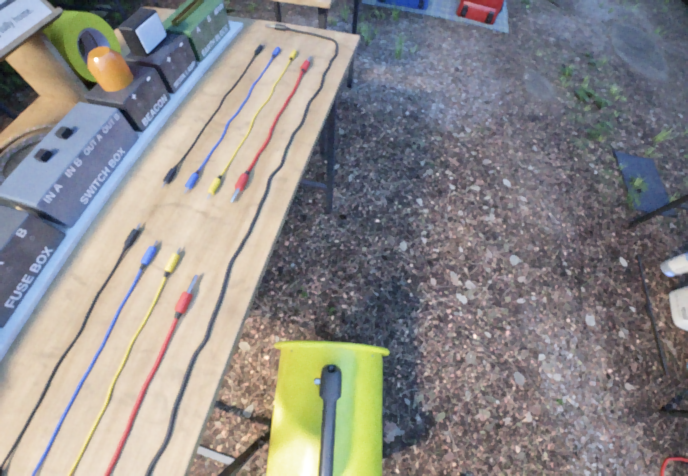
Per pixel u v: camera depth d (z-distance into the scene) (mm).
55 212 391
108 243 428
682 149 1678
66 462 300
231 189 480
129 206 459
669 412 966
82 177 420
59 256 402
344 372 698
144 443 315
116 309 384
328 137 931
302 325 1117
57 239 403
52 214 387
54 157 399
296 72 628
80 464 301
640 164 1586
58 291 391
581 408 1005
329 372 670
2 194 368
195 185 481
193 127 543
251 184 485
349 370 703
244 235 442
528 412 998
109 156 459
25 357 348
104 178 460
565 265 1271
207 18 593
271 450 687
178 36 549
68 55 505
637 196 1443
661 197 1471
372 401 709
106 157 453
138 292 396
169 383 346
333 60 654
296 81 613
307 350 728
